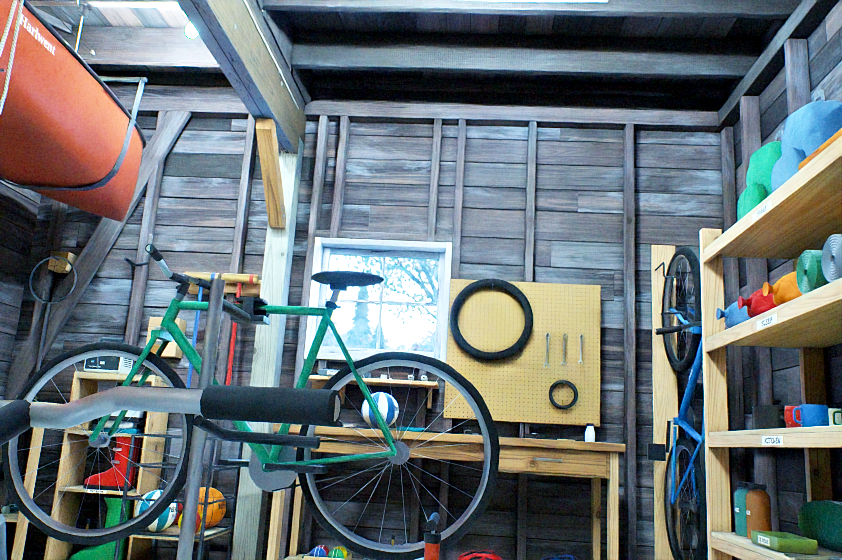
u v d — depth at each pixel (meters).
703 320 3.158
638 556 4.157
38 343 4.546
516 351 4.295
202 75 5.011
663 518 4.082
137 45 4.448
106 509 4.299
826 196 2.444
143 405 0.643
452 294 4.446
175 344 4.480
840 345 3.154
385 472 4.348
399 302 4.576
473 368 4.338
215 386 0.623
